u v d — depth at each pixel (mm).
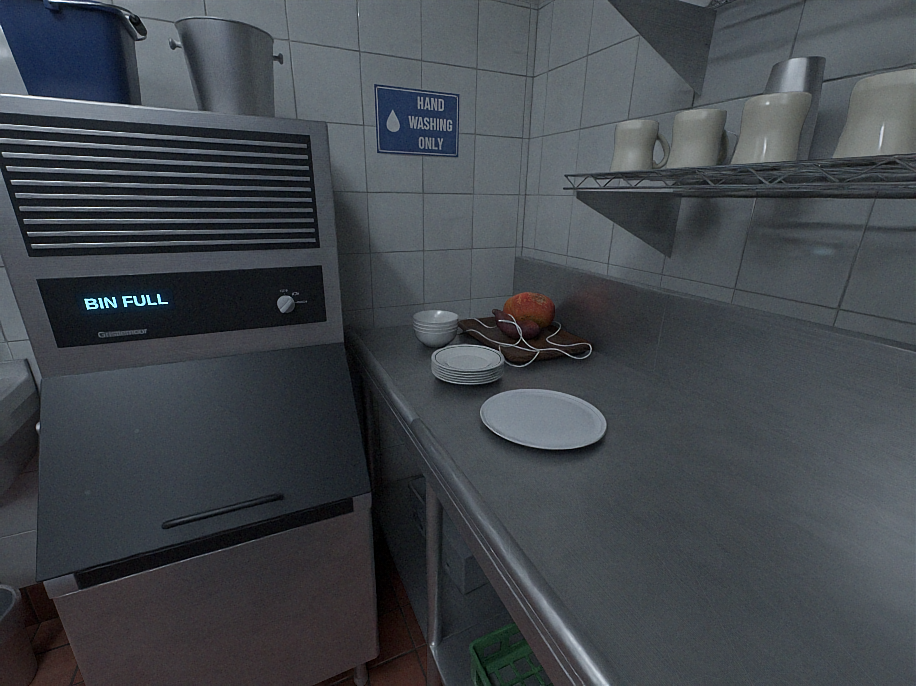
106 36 834
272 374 1000
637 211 1044
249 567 942
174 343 942
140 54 1117
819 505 705
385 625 1443
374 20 1309
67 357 871
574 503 698
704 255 1059
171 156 839
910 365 712
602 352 1352
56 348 859
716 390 1022
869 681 451
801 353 851
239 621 973
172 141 833
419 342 1443
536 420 927
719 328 996
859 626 508
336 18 1267
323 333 1073
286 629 1035
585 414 959
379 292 1577
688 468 793
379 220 1497
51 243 805
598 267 1391
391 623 1450
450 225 1613
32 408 1207
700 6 940
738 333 958
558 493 720
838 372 801
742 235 972
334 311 1067
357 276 1525
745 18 915
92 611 831
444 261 1648
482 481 747
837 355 799
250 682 1038
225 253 930
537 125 1584
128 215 839
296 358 1031
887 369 738
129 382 899
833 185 522
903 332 751
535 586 522
